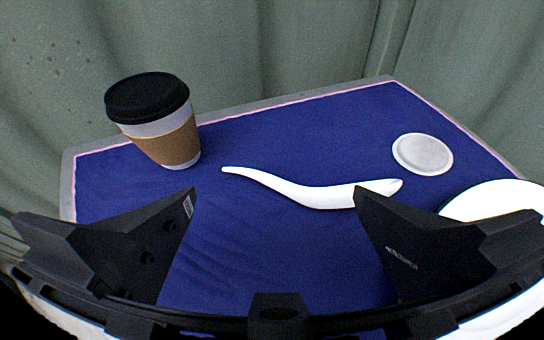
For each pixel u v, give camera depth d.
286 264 0.156
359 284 0.139
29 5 0.141
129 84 0.172
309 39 0.346
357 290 0.134
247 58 0.331
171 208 0.088
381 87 0.351
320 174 0.228
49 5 0.157
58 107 0.251
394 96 0.334
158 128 0.165
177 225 0.086
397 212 0.080
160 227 0.078
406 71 0.398
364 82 0.362
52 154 0.310
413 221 0.071
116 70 0.274
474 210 0.162
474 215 0.158
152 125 0.159
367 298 0.127
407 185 0.216
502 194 0.169
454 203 0.163
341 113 0.301
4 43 0.150
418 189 0.211
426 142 0.252
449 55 0.307
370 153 0.250
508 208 0.160
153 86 0.170
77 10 0.182
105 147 0.245
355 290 0.135
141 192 0.203
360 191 0.110
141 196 0.199
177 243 0.088
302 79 0.411
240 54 0.322
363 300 0.126
